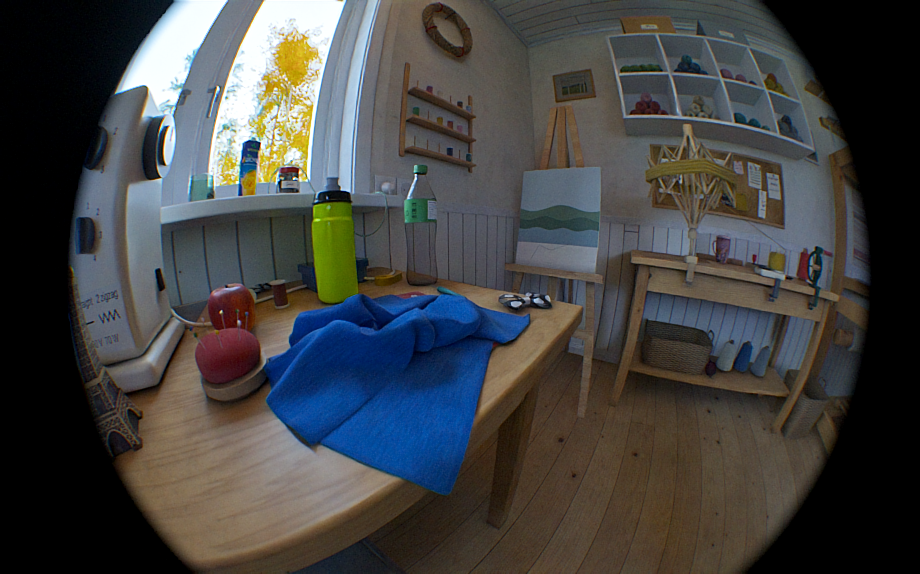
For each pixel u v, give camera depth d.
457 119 0.910
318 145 0.627
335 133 0.637
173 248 0.250
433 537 0.441
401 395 0.155
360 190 0.639
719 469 0.385
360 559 0.140
